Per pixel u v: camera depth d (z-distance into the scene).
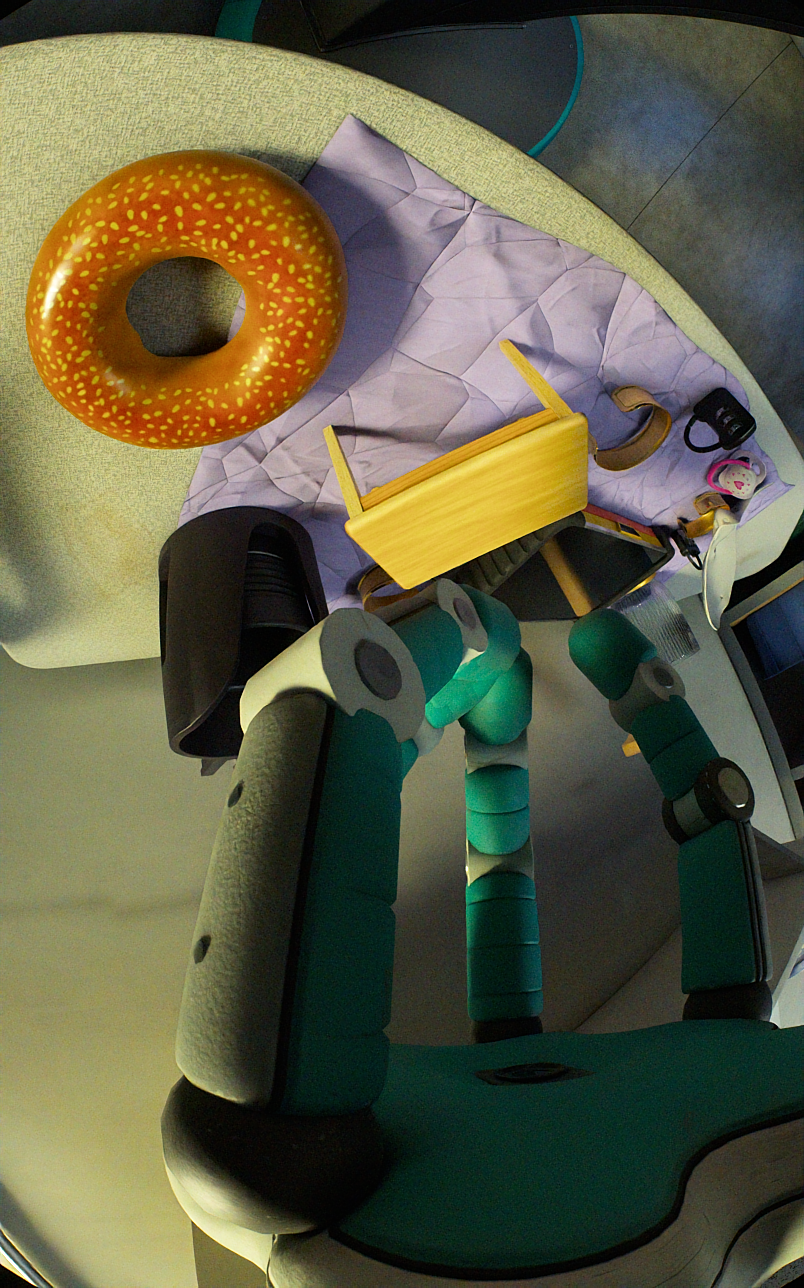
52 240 0.050
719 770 0.080
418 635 0.061
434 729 0.101
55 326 0.068
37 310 0.062
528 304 0.141
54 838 0.236
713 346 0.174
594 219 0.105
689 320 0.156
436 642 0.065
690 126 0.376
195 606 0.179
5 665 0.269
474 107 0.305
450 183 0.088
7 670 0.269
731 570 0.423
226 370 0.111
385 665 0.051
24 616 0.203
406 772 0.096
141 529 0.191
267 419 0.128
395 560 0.182
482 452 0.145
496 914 0.092
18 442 0.115
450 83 0.262
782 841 0.672
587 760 0.510
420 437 0.202
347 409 0.172
